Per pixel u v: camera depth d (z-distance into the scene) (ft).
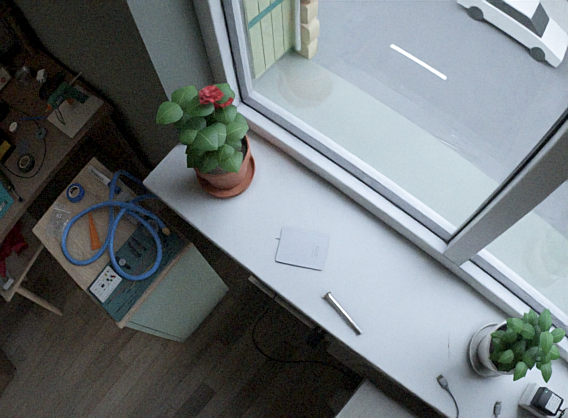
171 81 2.843
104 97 4.422
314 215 3.300
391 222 3.161
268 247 3.230
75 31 3.132
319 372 5.463
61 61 4.532
